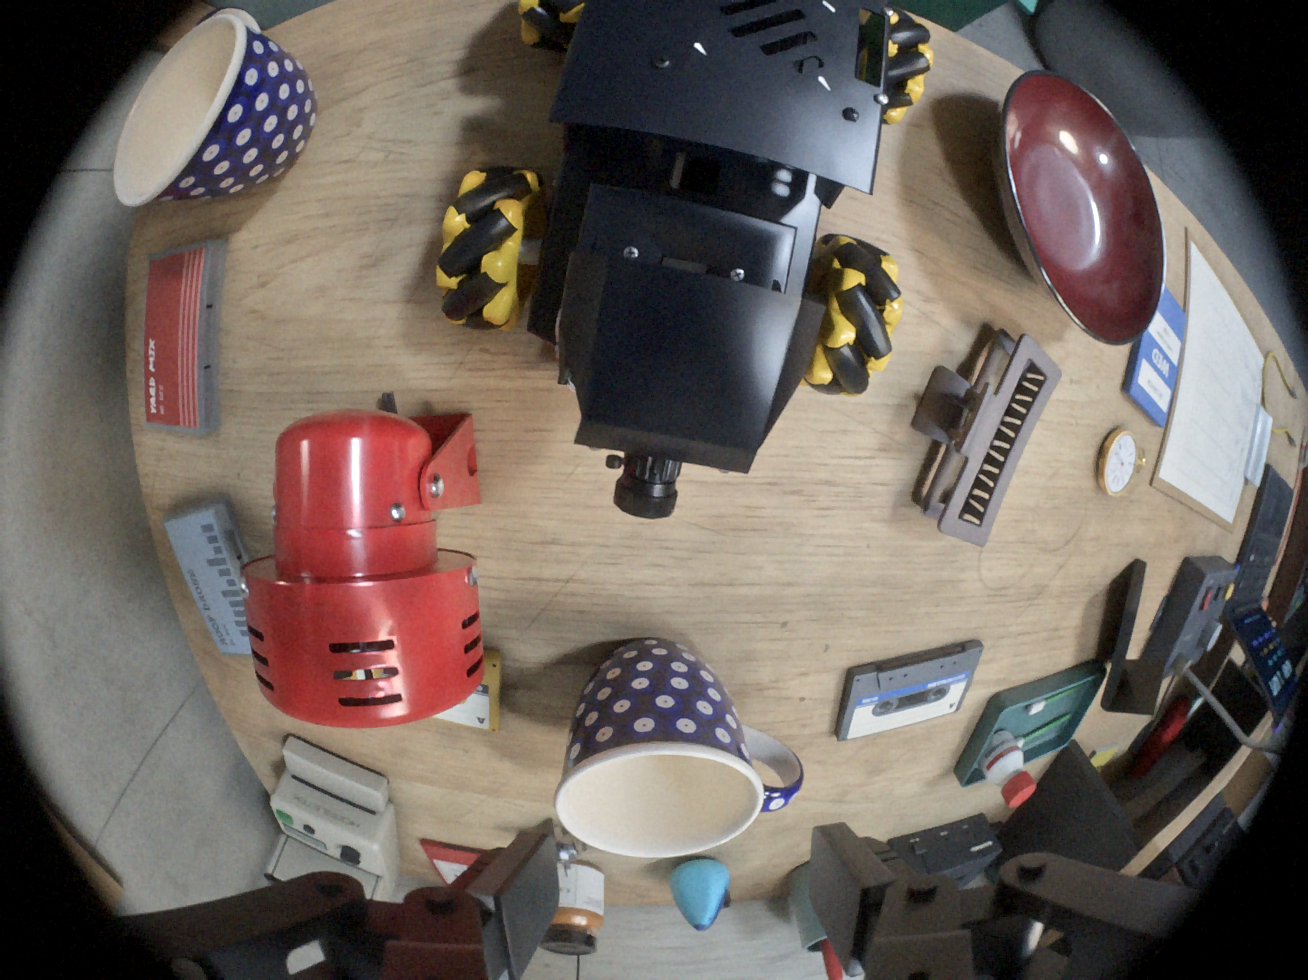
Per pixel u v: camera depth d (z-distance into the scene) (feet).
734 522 0.819
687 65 0.297
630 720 0.653
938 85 0.531
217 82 0.333
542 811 1.104
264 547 0.809
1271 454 0.817
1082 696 1.072
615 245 0.427
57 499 0.490
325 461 0.472
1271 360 0.657
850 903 0.204
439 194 0.607
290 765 0.962
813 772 1.079
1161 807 1.219
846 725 0.977
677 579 0.854
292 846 0.910
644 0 0.266
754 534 0.828
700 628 0.893
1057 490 0.822
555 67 0.537
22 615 0.331
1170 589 0.984
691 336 0.290
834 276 0.513
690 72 0.299
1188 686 1.296
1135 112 1.465
